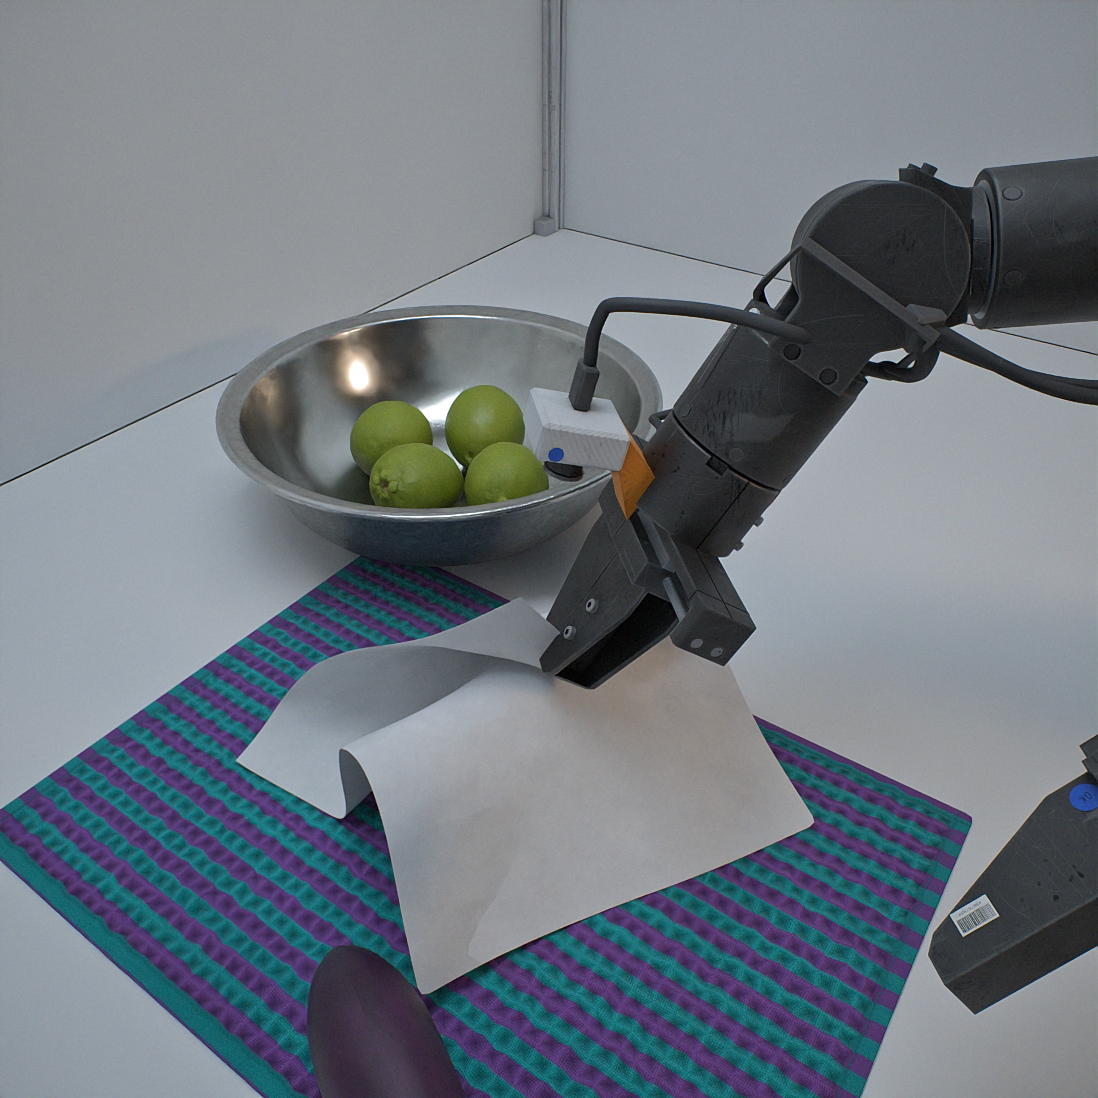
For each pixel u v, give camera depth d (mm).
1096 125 836
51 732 539
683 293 1044
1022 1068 395
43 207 693
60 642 598
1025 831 299
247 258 854
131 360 795
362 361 771
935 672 579
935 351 344
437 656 524
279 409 712
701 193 1081
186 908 449
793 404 366
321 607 622
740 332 375
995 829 489
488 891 426
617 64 1063
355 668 508
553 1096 383
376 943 435
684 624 360
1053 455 778
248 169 823
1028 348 937
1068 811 295
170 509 714
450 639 443
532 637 443
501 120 1071
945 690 567
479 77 1018
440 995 416
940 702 559
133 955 431
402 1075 344
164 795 501
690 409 387
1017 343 946
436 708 443
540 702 458
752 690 566
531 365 781
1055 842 292
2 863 471
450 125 1007
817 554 672
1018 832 300
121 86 709
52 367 740
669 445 392
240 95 792
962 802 502
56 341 736
